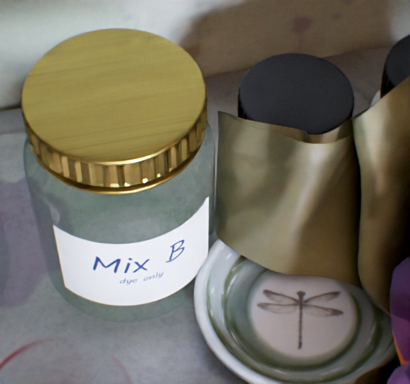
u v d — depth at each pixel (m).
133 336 0.476
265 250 0.455
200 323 0.454
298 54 0.489
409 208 0.453
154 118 0.400
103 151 0.391
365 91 0.566
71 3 0.514
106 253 0.428
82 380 0.462
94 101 0.405
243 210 0.468
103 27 0.532
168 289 0.461
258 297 0.478
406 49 0.491
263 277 0.485
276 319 0.472
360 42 0.586
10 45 0.527
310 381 0.448
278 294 0.479
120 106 0.404
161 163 0.396
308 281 0.484
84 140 0.394
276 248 0.451
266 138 0.460
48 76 0.413
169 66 0.417
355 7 0.563
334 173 0.446
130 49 0.422
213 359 0.469
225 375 0.464
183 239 0.438
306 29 0.567
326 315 0.473
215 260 0.475
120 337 0.475
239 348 0.459
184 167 0.410
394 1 0.566
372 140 0.423
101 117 0.400
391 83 0.480
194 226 0.439
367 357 0.455
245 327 0.468
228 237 0.473
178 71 0.415
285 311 0.474
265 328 0.469
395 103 0.429
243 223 0.466
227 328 0.465
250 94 0.474
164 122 0.399
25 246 0.505
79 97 0.406
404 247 0.455
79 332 0.477
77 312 0.483
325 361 0.458
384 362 0.442
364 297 0.477
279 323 0.470
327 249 0.462
